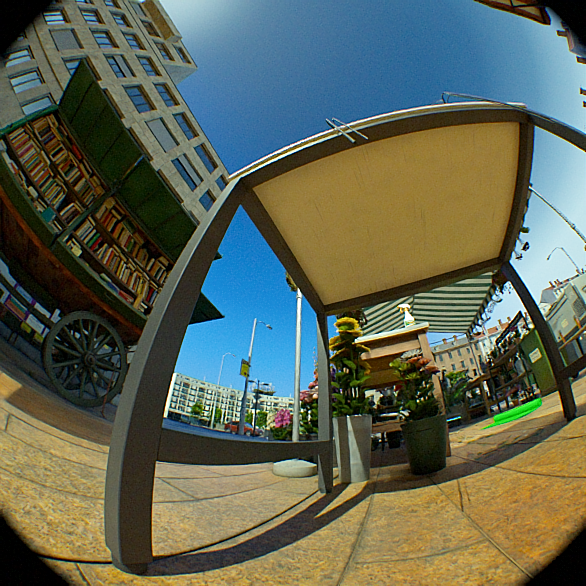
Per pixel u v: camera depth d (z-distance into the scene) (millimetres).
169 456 169
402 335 1294
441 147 456
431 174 532
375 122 428
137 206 1909
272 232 693
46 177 865
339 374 998
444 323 4354
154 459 150
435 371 884
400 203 629
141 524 81
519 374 1647
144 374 189
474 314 3728
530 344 1394
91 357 1208
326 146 471
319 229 733
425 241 741
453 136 418
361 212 671
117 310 1640
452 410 3497
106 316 1728
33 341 2125
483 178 495
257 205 618
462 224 657
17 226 680
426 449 593
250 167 560
